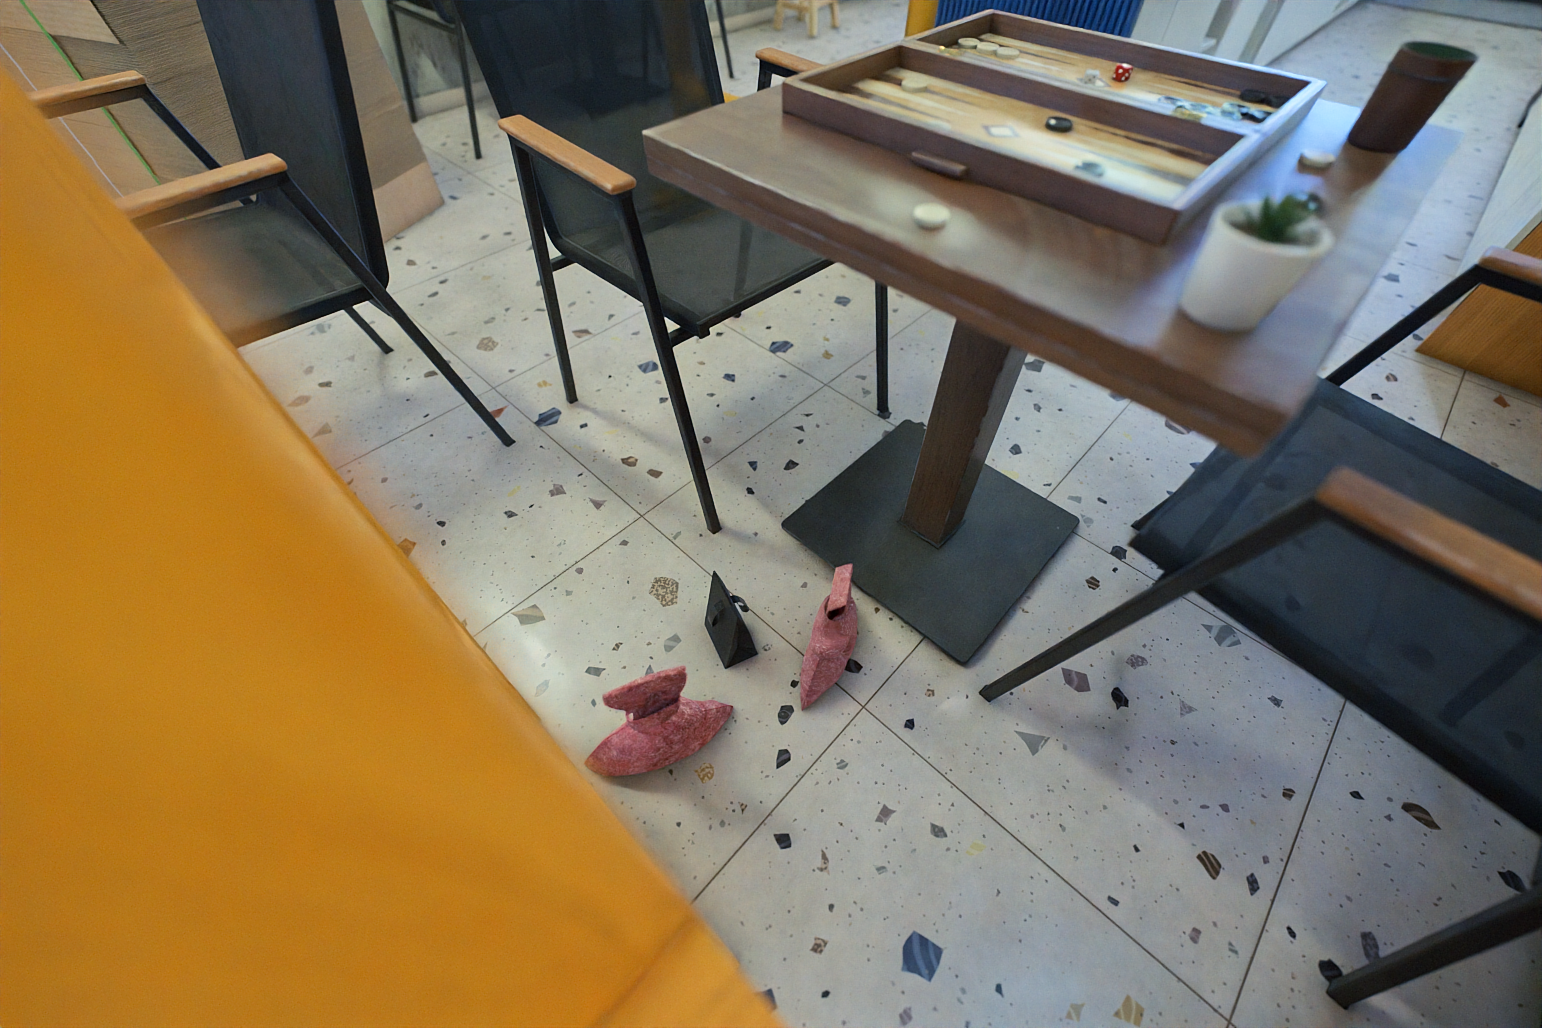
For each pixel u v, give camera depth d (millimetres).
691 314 962
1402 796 953
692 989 306
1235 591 657
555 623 1127
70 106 1019
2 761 50
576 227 1185
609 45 1112
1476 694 608
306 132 1013
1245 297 429
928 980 803
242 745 66
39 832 55
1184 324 458
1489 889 875
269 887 81
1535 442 1459
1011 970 811
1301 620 642
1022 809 935
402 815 94
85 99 1028
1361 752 995
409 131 1971
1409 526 457
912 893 864
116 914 66
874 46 3410
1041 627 1132
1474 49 3501
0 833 53
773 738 999
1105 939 833
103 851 61
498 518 1280
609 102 1149
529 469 1368
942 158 615
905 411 1504
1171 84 779
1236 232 436
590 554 1225
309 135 1011
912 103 726
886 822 922
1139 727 1017
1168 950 826
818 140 671
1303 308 474
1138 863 891
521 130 917
